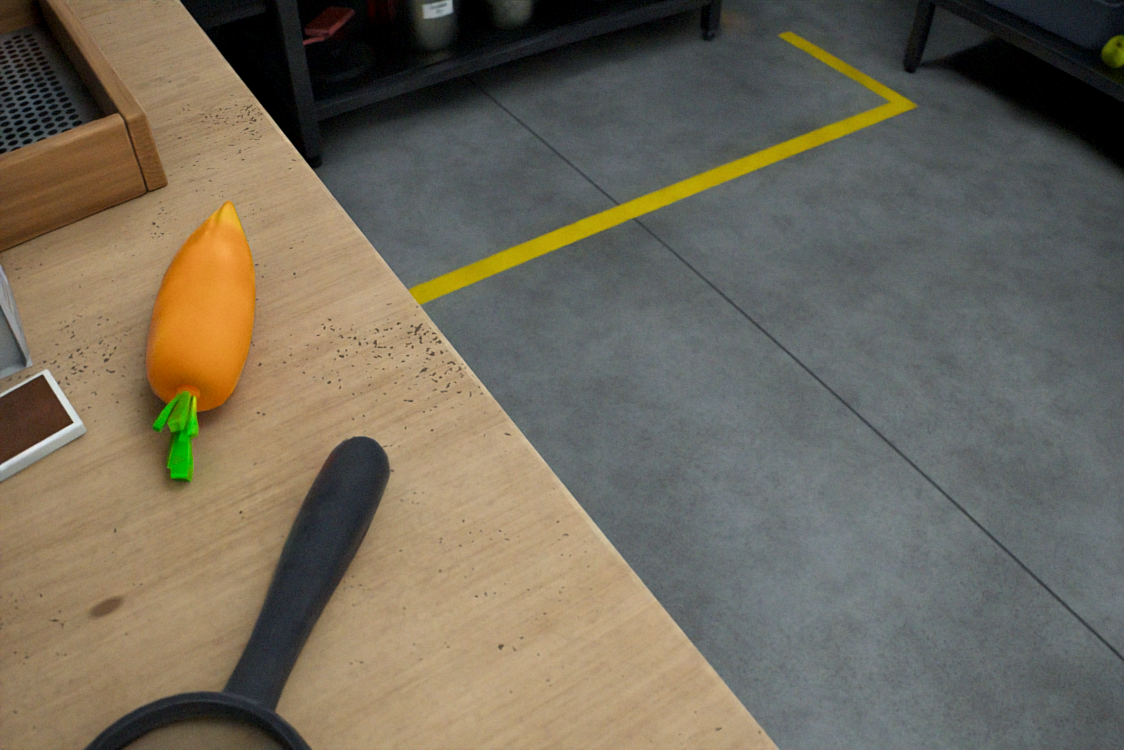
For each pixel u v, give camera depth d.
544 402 1.534
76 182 0.442
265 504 0.332
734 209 1.911
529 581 0.310
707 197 1.941
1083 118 2.216
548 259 1.795
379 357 0.385
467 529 0.325
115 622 0.297
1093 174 2.033
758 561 1.316
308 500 0.313
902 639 1.222
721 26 2.528
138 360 0.384
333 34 2.182
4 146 0.491
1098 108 2.256
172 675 0.284
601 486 1.413
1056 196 1.965
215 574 0.311
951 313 1.687
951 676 1.180
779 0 2.664
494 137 2.108
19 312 0.406
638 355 1.610
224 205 0.407
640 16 2.273
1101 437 1.470
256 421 0.360
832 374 1.577
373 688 0.282
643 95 2.245
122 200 0.464
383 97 2.014
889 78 2.331
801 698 1.166
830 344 1.629
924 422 1.498
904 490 1.401
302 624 0.284
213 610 0.301
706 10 2.399
